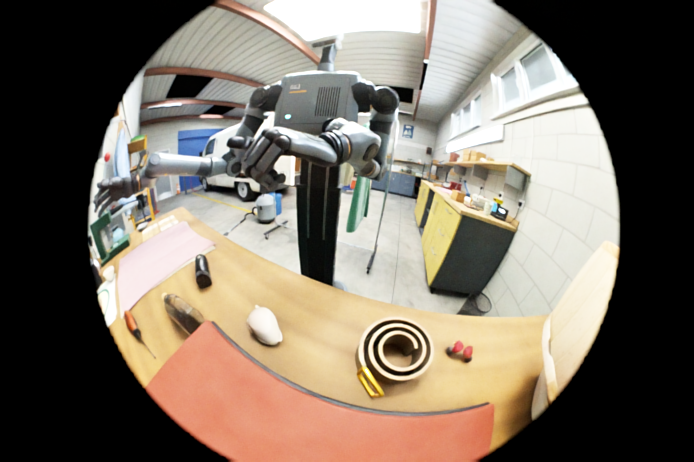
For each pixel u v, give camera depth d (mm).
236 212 2526
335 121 266
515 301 648
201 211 2335
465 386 81
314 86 333
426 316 198
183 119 2380
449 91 2123
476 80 1232
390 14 477
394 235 2482
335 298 221
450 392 80
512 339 117
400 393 93
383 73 2190
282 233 2086
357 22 709
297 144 154
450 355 131
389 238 2365
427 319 193
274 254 1632
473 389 72
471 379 87
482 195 1574
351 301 220
